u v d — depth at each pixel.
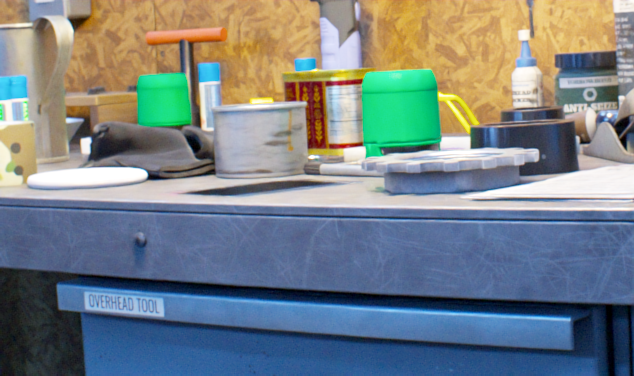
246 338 1.211
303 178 1.367
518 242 1.042
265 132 1.390
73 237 1.272
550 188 1.107
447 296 1.074
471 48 1.892
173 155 1.494
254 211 1.165
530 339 1.042
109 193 1.303
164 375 1.260
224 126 1.399
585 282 1.015
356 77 1.618
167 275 1.215
